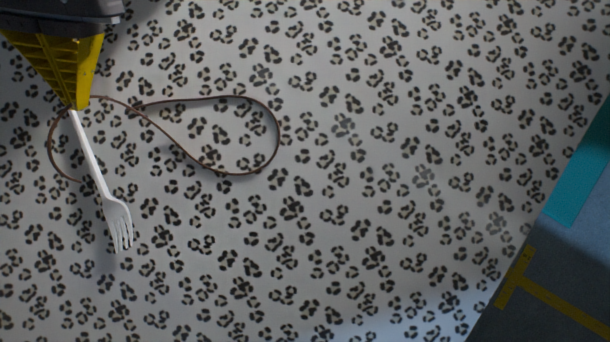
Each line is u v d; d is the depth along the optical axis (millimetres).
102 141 390
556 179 390
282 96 393
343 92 393
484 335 1170
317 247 386
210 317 382
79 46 239
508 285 1176
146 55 394
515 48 397
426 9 398
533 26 398
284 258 385
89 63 264
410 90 394
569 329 1172
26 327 380
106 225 386
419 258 386
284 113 392
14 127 390
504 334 1170
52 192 387
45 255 384
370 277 385
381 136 391
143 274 384
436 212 388
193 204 387
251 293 384
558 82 395
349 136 391
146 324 381
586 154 1188
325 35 396
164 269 384
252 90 393
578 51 397
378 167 390
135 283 383
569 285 1178
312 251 386
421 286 385
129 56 394
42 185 387
